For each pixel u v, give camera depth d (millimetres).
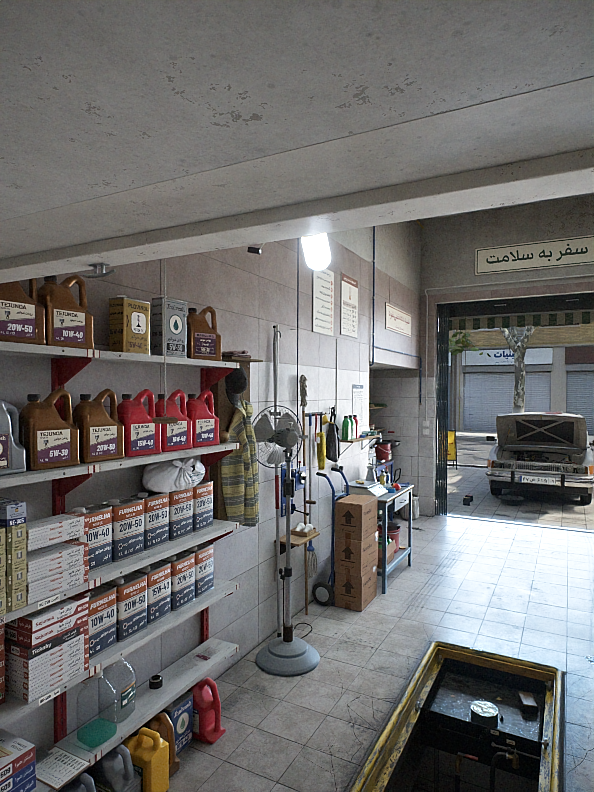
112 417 2310
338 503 4319
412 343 7185
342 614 4208
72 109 455
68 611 2014
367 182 956
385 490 4878
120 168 576
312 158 859
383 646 3681
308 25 350
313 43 368
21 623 1907
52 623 1951
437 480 7595
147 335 2460
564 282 6654
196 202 1061
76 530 2039
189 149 530
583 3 329
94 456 2178
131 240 1285
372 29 353
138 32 357
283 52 378
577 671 3360
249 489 3210
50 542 1938
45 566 1919
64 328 2038
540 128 759
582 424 8255
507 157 853
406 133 775
